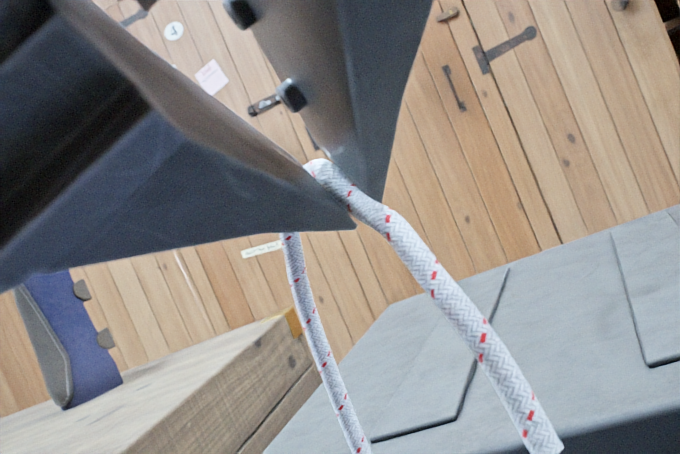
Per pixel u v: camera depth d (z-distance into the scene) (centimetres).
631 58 166.3
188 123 8.1
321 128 12.7
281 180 9.9
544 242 205.7
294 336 98.7
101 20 10.0
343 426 19.4
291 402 90.6
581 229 196.7
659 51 160.3
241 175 8.9
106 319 257.3
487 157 206.4
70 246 7.3
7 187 7.1
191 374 81.6
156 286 248.1
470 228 211.5
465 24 201.8
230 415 76.1
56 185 6.9
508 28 191.6
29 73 6.5
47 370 94.6
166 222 8.4
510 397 11.1
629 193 180.1
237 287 238.6
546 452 10.9
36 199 7.0
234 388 78.9
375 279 223.3
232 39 223.8
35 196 7.0
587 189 190.1
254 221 10.3
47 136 7.0
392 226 12.5
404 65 10.0
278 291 234.2
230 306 240.6
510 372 11.2
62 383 94.0
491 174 206.9
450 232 213.5
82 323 96.4
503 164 205.4
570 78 181.7
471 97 204.8
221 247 237.8
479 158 207.2
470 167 208.4
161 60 11.3
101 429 71.6
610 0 165.2
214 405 73.9
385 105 10.6
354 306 227.0
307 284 18.6
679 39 212.3
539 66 188.0
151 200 7.7
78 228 7.2
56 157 7.1
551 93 188.1
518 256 208.7
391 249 220.0
